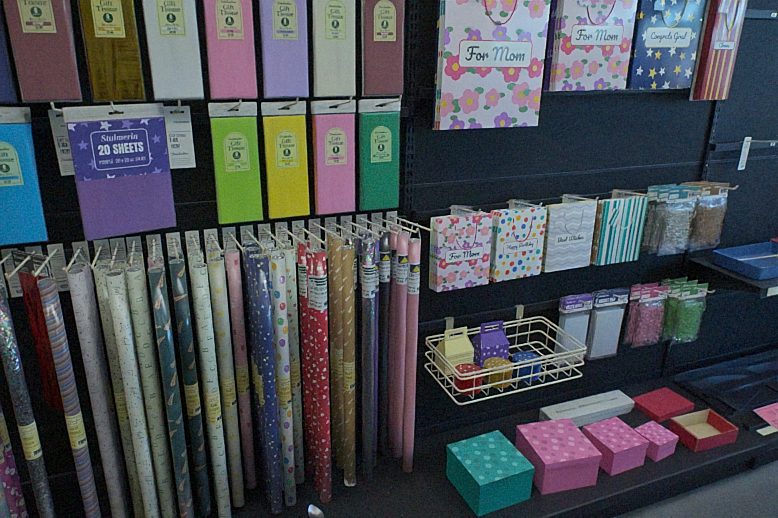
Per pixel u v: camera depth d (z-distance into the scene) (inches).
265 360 56.90
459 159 69.42
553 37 65.73
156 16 50.08
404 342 68.31
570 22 64.22
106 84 50.92
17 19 45.65
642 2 67.37
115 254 51.75
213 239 56.41
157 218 56.08
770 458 84.86
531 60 64.61
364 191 63.09
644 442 74.77
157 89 51.91
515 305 79.00
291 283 60.68
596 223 77.67
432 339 76.51
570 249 76.16
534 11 62.85
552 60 66.08
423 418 80.30
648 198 77.70
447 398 80.78
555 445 72.57
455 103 62.62
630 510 75.86
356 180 65.34
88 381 53.59
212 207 60.31
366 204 63.67
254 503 69.05
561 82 66.25
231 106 55.19
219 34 52.97
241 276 63.89
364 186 62.91
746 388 93.26
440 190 69.80
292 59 55.90
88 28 49.12
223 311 57.41
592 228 76.28
